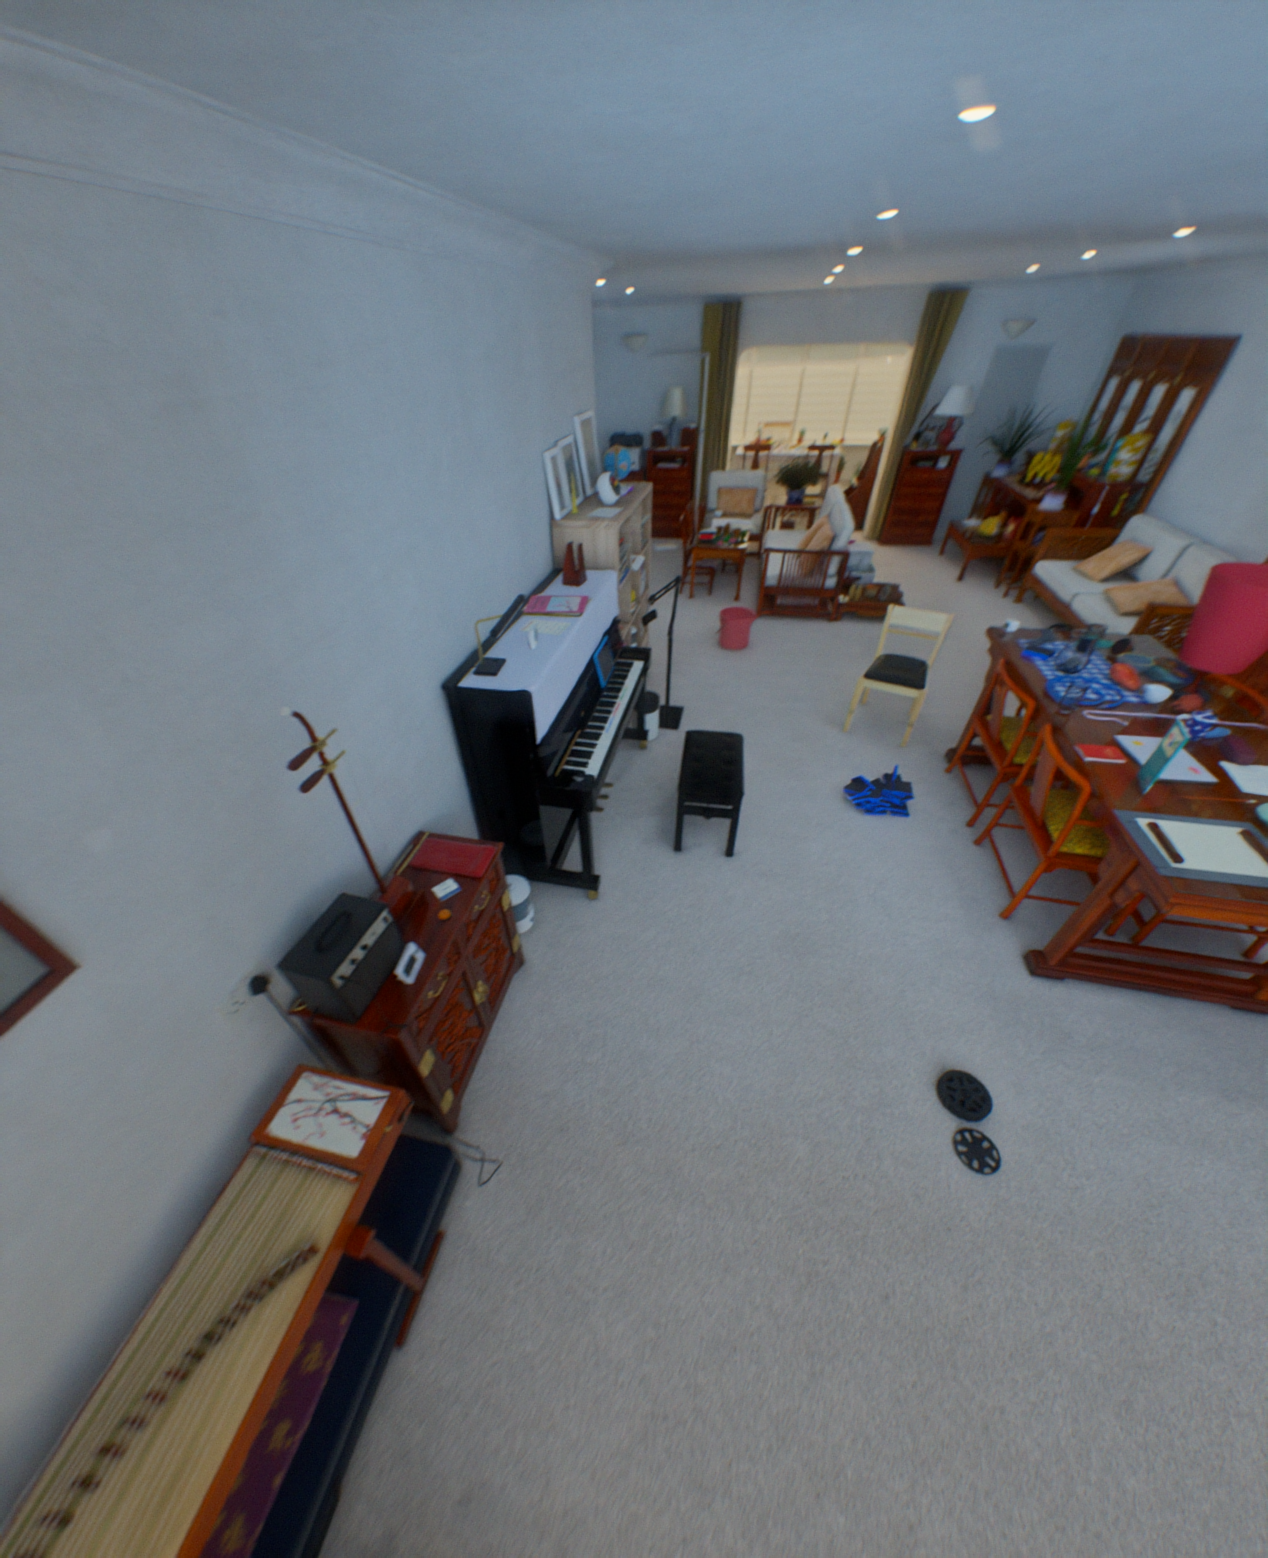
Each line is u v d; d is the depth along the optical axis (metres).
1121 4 0.775
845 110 1.157
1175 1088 2.121
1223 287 4.670
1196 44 0.892
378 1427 1.509
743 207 2.023
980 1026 2.323
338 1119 1.467
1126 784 2.224
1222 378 4.562
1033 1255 1.753
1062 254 3.811
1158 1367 1.559
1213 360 4.616
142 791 1.145
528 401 2.708
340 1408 1.418
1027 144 1.416
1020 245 3.294
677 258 3.289
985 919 2.739
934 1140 2.003
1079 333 6.200
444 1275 1.748
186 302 1.106
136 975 1.184
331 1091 1.522
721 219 2.220
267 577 1.373
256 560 1.337
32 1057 1.016
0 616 0.892
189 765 1.237
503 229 2.084
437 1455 1.468
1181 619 3.914
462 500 2.225
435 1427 1.506
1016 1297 1.678
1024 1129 2.024
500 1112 2.108
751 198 1.892
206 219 1.122
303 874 1.626
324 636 1.585
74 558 0.979
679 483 7.626
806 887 2.923
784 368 10.130
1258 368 4.229
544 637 2.538
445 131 1.191
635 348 7.109
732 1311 1.668
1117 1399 1.515
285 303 1.325
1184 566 4.387
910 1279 1.715
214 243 1.144
